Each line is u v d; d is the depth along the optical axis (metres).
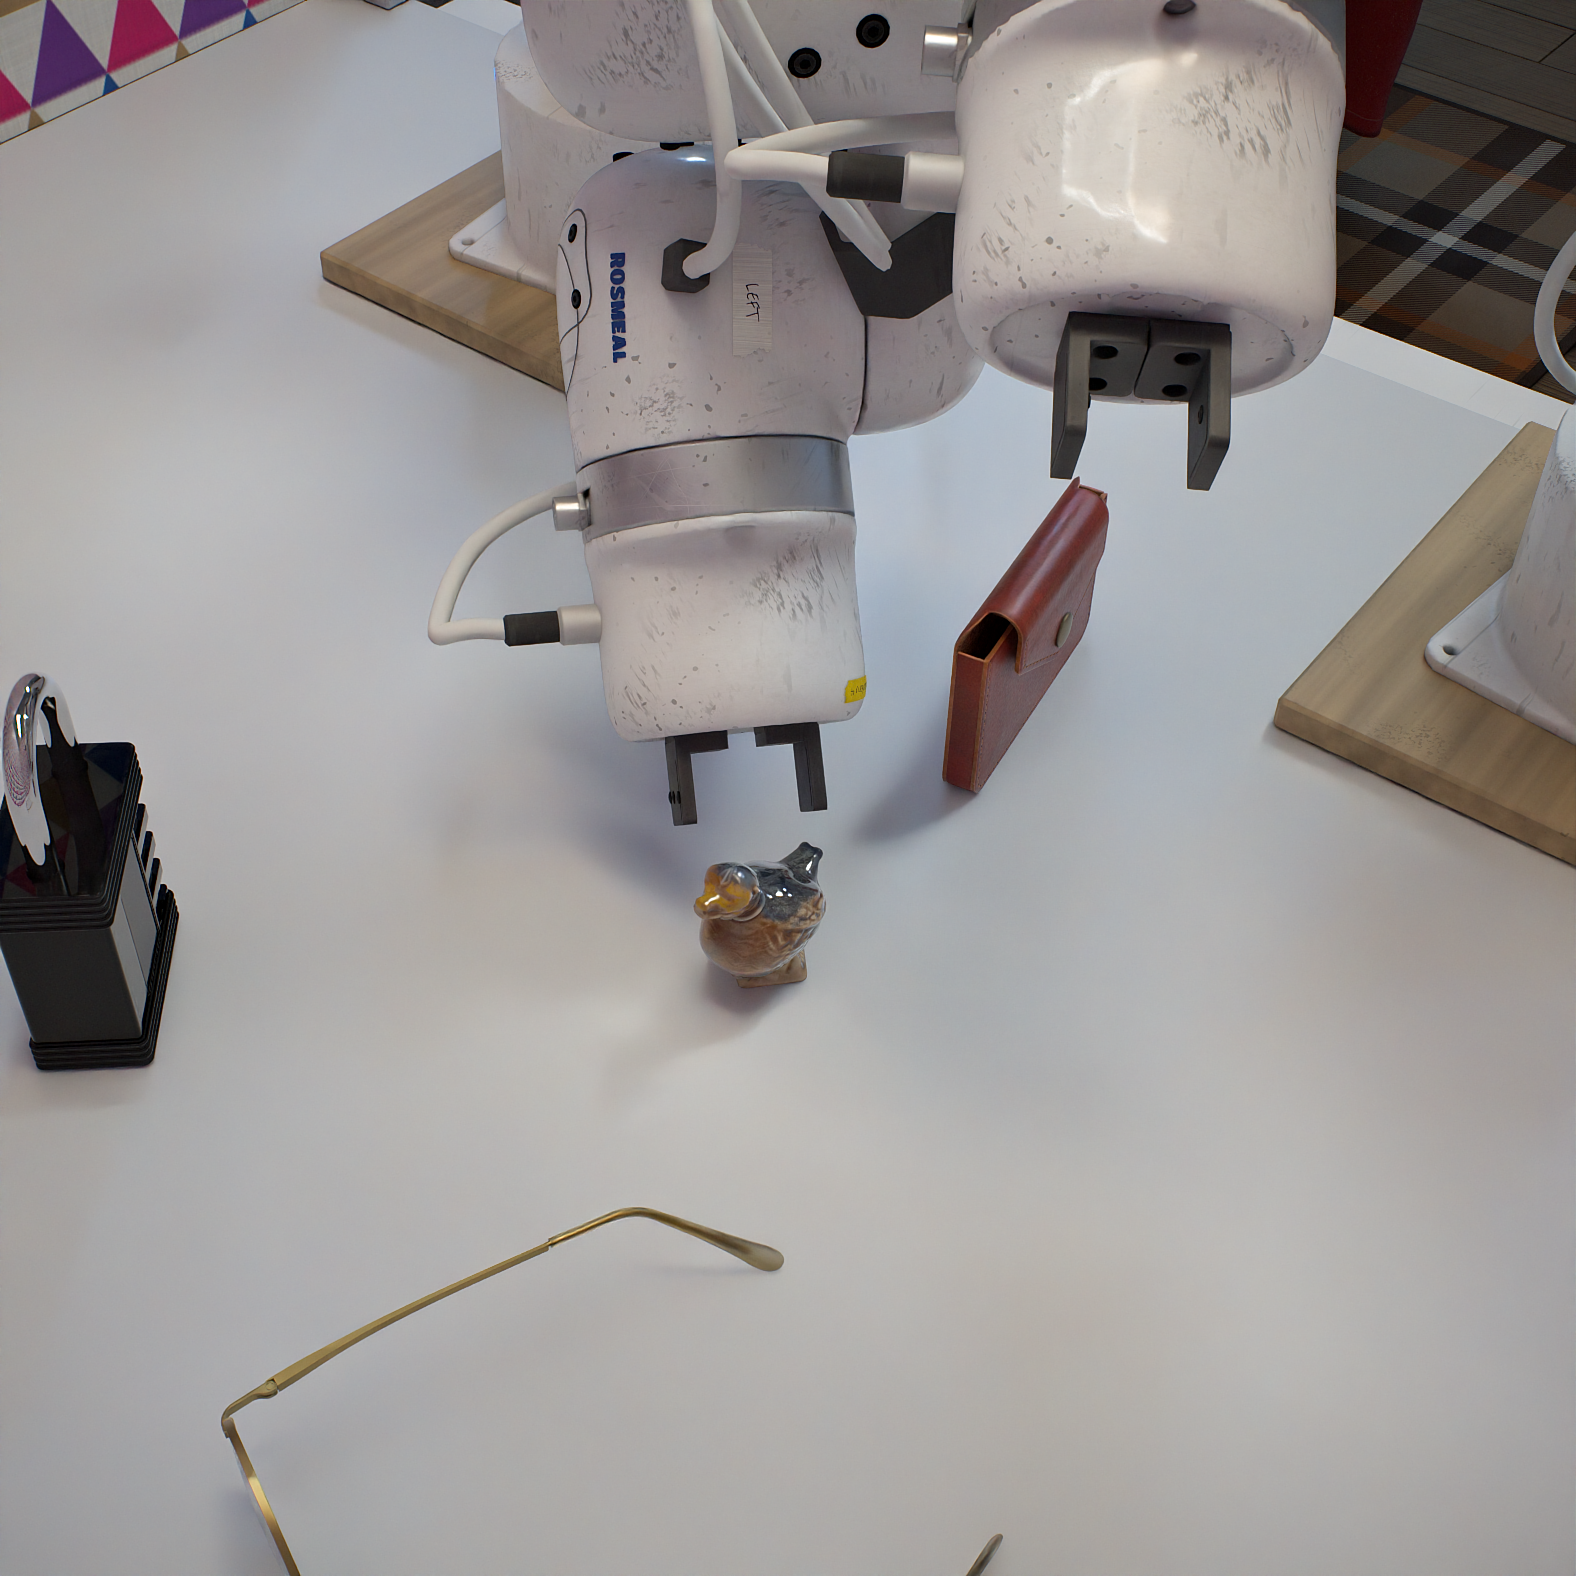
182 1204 0.575
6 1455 0.524
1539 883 0.666
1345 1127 0.599
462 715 0.710
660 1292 0.558
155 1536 0.510
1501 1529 0.518
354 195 0.942
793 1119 0.598
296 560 0.765
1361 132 2.169
